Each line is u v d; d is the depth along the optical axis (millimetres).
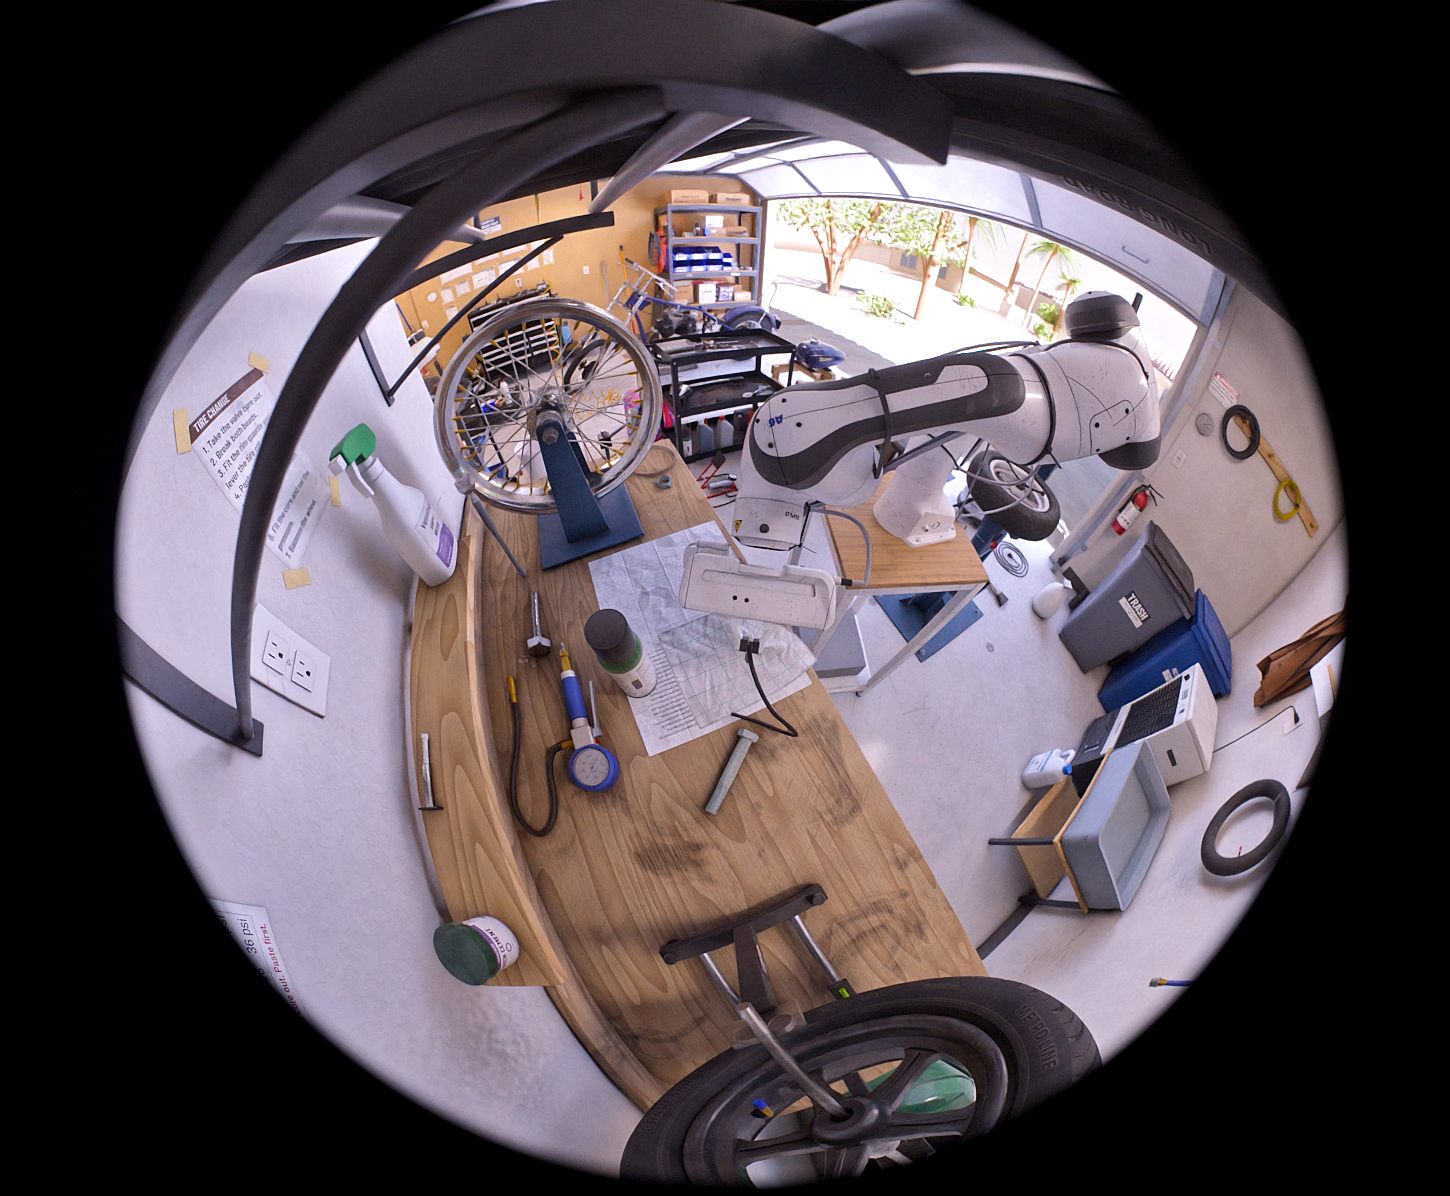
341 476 259
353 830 127
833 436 258
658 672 571
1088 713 1234
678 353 1703
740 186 2706
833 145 1155
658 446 949
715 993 250
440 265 269
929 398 217
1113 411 148
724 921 333
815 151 1350
